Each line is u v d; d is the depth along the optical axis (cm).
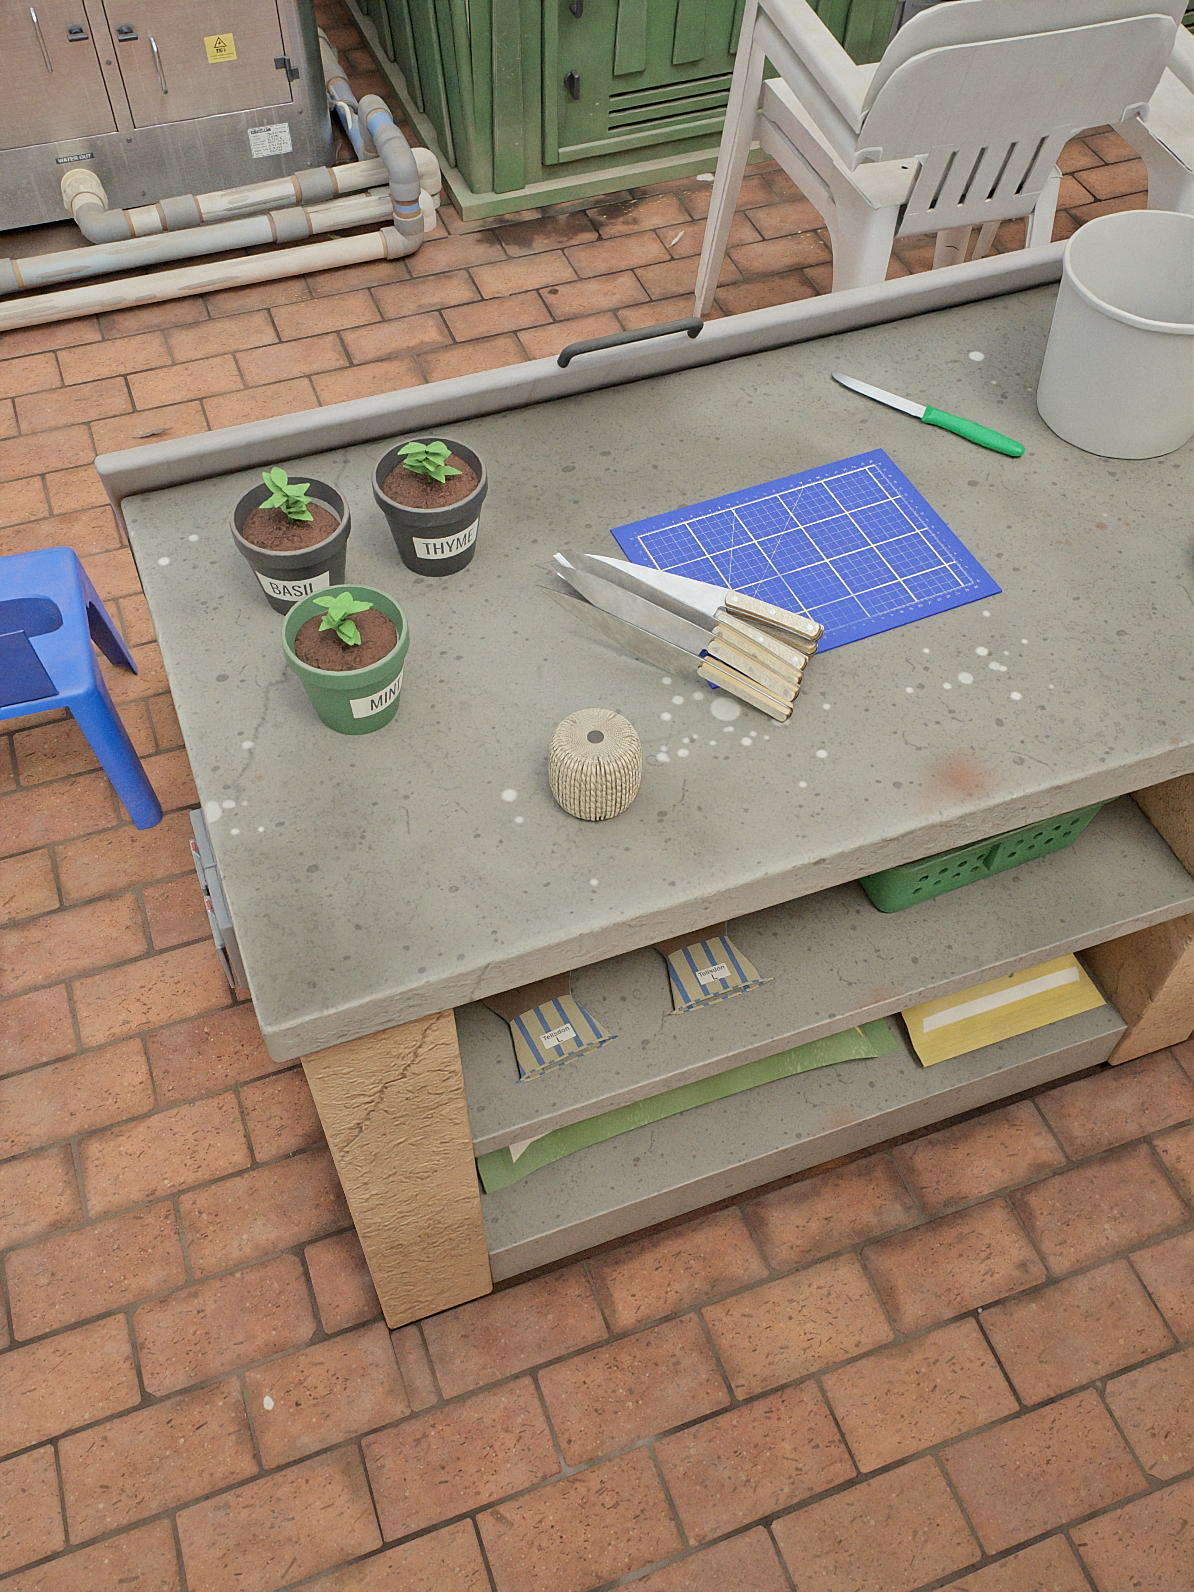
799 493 144.0
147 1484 163.8
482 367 284.8
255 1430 167.4
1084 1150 188.3
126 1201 183.3
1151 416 142.8
